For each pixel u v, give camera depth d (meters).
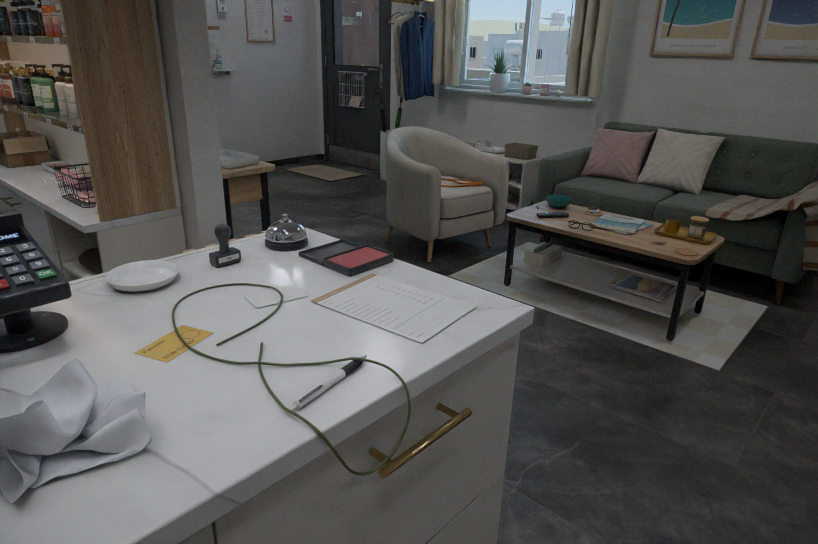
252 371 0.683
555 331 2.738
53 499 0.486
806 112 3.432
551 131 4.593
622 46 4.053
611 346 2.613
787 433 2.042
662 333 2.733
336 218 4.426
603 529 1.612
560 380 2.333
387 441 0.707
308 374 0.679
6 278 0.672
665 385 2.317
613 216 3.061
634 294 2.839
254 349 0.732
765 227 3.002
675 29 3.792
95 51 1.856
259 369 0.680
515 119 4.787
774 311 3.013
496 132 4.947
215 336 0.761
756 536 1.602
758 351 2.602
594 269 3.151
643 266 3.598
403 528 0.794
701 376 2.389
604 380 2.341
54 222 2.345
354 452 0.663
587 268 3.162
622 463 1.872
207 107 2.086
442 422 0.796
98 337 0.751
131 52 1.937
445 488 0.855
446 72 4.866
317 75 6.318
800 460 1.907
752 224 3.041
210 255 0.989
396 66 4.907
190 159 2.094
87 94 1.872
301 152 6.437
